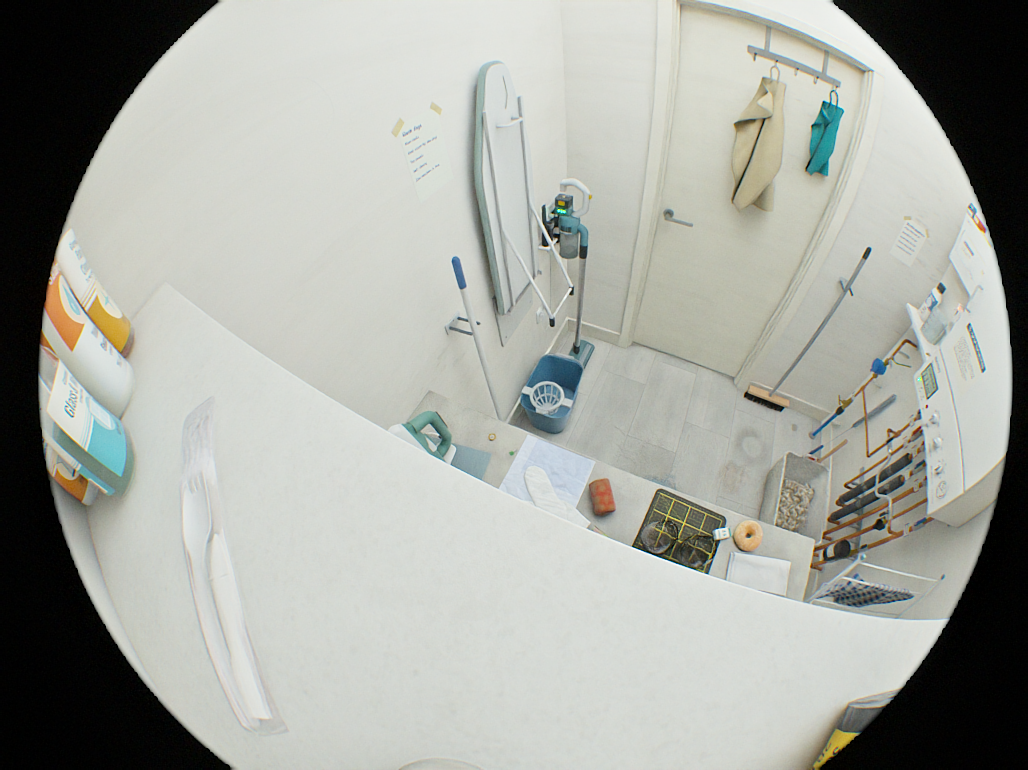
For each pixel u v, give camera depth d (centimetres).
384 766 7.3
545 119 115.2
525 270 117.9
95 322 17.5
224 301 44.4
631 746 7.8
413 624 11.2
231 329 47.3
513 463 96.6
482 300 125.8
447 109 71.9
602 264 187.2
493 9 63.5
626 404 206.1
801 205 110.4
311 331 64.4
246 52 25.5
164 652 8.2
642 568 11.9
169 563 11.8
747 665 8.9
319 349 67.9
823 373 160.1
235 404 18.0
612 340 230.1
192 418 17.7
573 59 104.7
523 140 97.5
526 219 121.8
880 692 5.1
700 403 201.8
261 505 14.2
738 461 177.9
